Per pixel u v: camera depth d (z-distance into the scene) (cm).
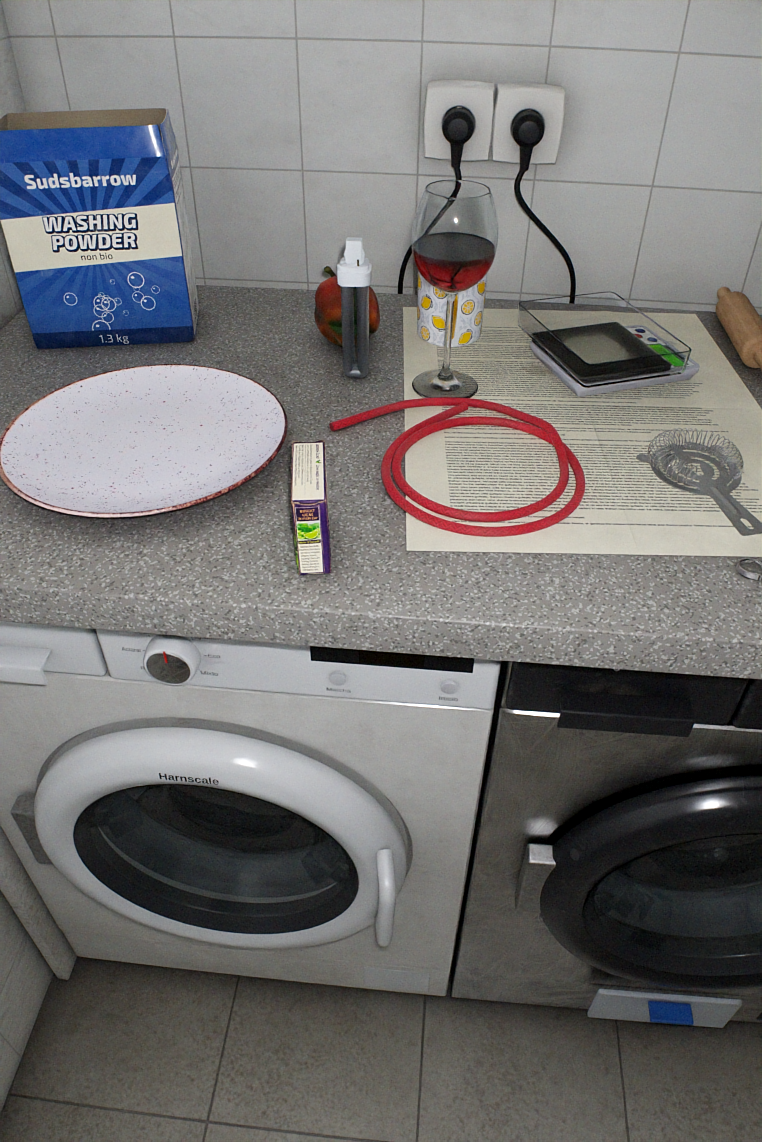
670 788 81.0
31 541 66.4
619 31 89.5
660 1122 111.6
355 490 72.5
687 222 102.5
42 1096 112.9
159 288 90.6
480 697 75.3
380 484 73.3
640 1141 109.8
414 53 93.0
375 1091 114.5
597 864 84.9
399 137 99.2
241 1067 116.7
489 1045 119.5
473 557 65.6
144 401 82.4
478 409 83.8
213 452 75.3
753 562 65.1
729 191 99.5
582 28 89.7
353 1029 121.0
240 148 101.7
